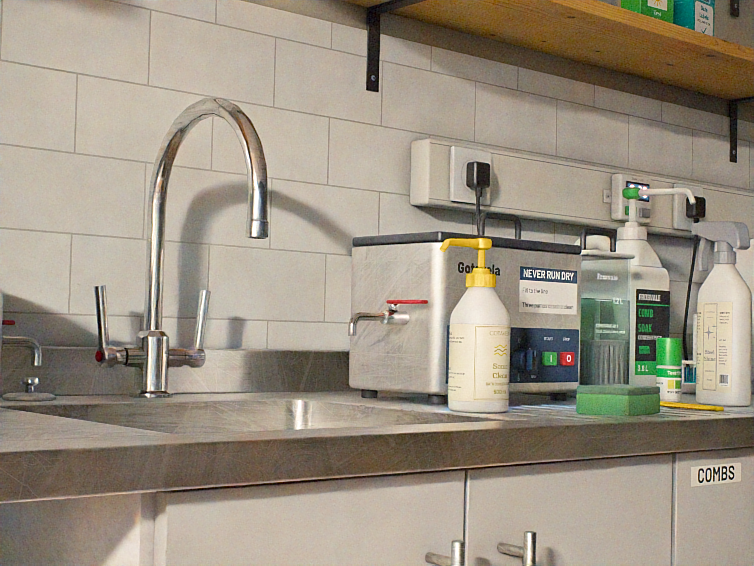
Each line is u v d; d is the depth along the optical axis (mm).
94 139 1506
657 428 1276
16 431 961
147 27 1558
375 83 1808
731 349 1585
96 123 1508
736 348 1584
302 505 995
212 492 938
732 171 2427
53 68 1472
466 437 1091
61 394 1463
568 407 1482
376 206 1808
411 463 1046
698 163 2351
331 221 1752
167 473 888
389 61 1829
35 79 1456
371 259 1564
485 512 1135
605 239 1966
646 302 1885
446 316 1474
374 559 1045
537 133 2046
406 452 1043
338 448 994
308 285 1722
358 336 1578
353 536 1030
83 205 1495
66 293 1479
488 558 1137
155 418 1398
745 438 1385
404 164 1846
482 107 1960
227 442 923
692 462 1352
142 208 1549
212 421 1448
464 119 1932
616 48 2022
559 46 2018
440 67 1899
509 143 2000
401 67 1845
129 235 1536
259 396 1559
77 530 994
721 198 2325
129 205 1537
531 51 2050
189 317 1593
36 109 1456
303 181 1719
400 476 1066
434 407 1415
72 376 1472
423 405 1449
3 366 1415
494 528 1143
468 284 1356
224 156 1632
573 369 1626
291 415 1522
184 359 1505
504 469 1153
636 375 1867
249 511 960
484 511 1134
